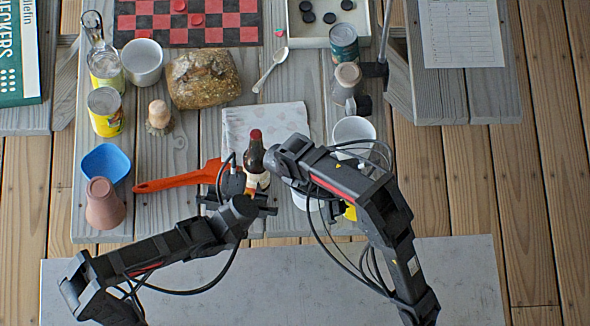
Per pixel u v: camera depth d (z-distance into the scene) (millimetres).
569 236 3681
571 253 3657
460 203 3723
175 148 2936
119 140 2942
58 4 3500
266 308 2787
